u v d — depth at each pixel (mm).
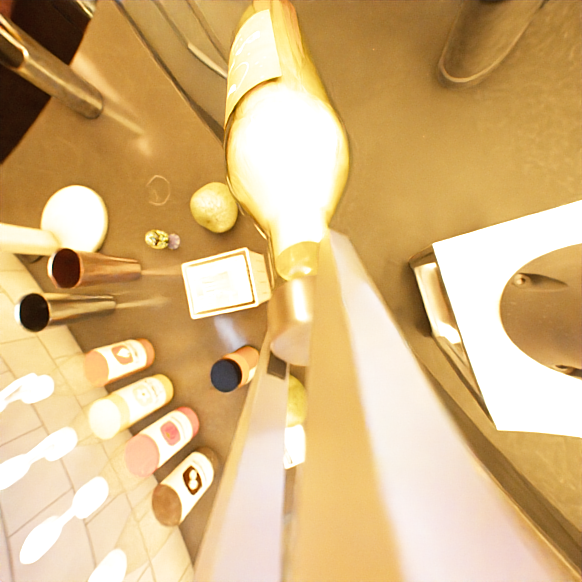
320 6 1543
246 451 85
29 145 934
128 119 828
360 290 70
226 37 1705
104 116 851
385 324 61
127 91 823
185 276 675
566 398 602
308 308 92
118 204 853
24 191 954
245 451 85
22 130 1110
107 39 829
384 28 1455
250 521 75
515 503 605
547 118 1291
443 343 1168
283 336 95
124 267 781
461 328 642
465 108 1361
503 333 620
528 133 1304
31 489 689
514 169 1315
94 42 841
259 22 224
